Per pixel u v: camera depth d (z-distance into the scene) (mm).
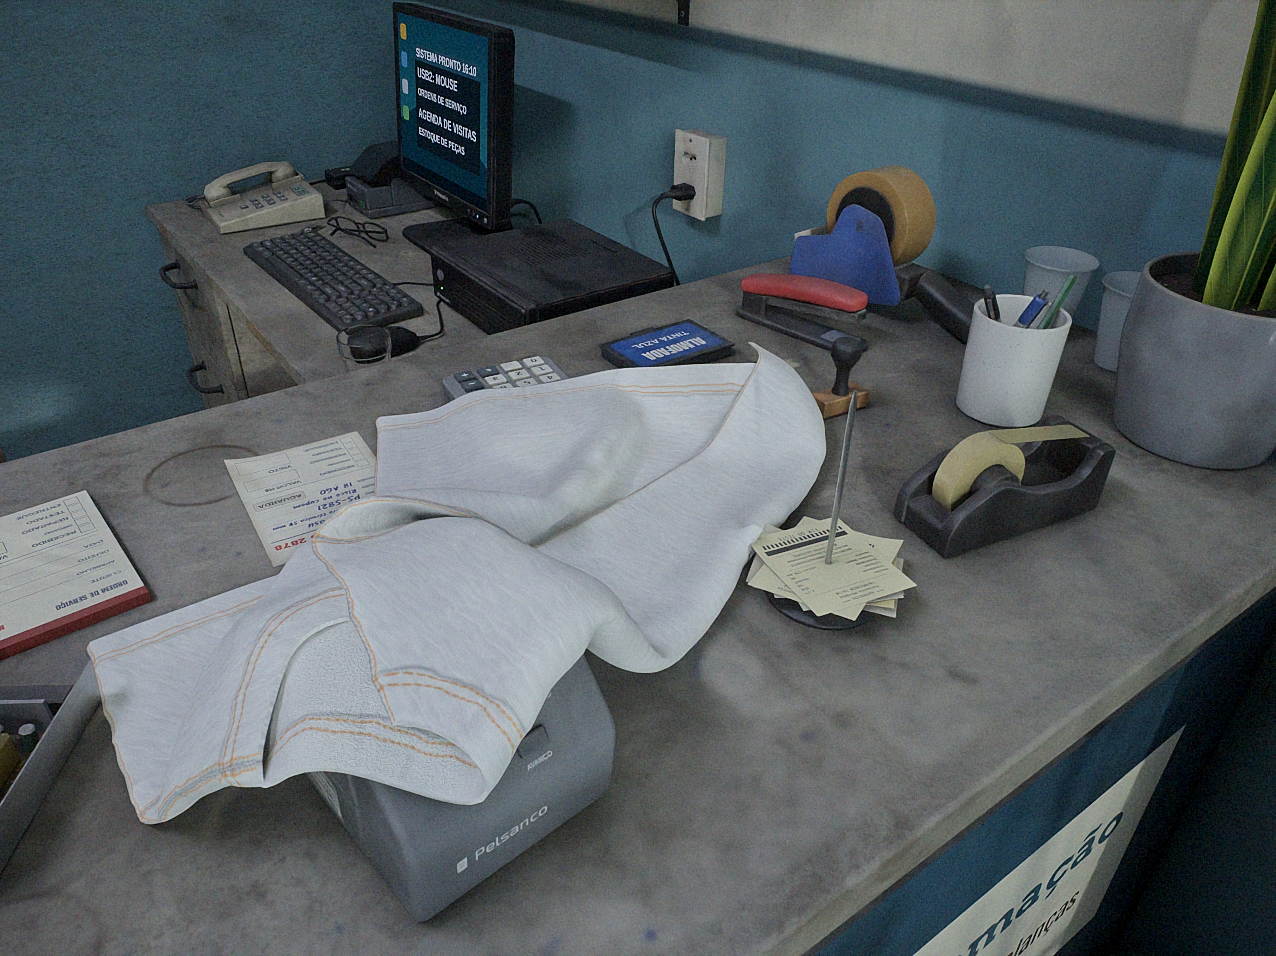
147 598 602
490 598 439
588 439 720
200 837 460
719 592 594
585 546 645
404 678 407
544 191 1808
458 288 1444
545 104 1711
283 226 1832
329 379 867
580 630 425
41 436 2055
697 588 594
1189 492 733
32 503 693
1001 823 659
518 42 1721
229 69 1950
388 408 823
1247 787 1005
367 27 2072
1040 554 663
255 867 447
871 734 522
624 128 1540
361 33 2071
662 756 507
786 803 483
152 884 439
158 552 647
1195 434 743
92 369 2055
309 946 415
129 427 2157
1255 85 666
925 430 807
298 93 2050
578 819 472
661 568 625
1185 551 669
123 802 476
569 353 921
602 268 1422
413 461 741
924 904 638
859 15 1104
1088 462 682
